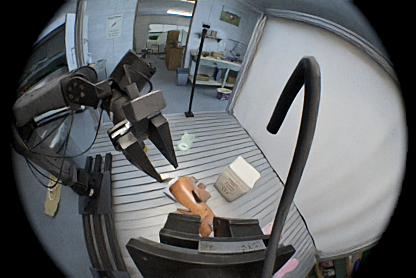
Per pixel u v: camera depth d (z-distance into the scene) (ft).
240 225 0.229
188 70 8.669
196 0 4.635
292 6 2.974
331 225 0.829
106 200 0.981
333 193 0.970
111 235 0.730
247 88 2.501
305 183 1.486
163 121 0.594
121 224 0.938
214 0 4.868
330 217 0.911
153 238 0.966
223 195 1.534
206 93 9.370
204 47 8.295
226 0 4.980
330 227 0.834
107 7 2.182
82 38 0.563
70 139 1.819
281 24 1.172
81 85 0.307
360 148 0.612
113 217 0.953
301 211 1.490
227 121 2.897
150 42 18.215
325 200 1.084
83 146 3.511
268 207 1.551
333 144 1.039
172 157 0.666
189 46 7.805
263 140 2.351
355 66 0.437
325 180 1.134
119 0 2.267
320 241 0.910
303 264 0.742
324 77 0.961
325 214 1.030
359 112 0.589
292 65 1.373
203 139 2.271
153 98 0.367
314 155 1.350
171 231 0.177
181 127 2.361
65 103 0.287
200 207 0.570
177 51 10.879
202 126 2.528
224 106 8.469
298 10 3.028
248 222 0.233
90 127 4.314
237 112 3.004
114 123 0.516
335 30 0.391
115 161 1.518
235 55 9.792
